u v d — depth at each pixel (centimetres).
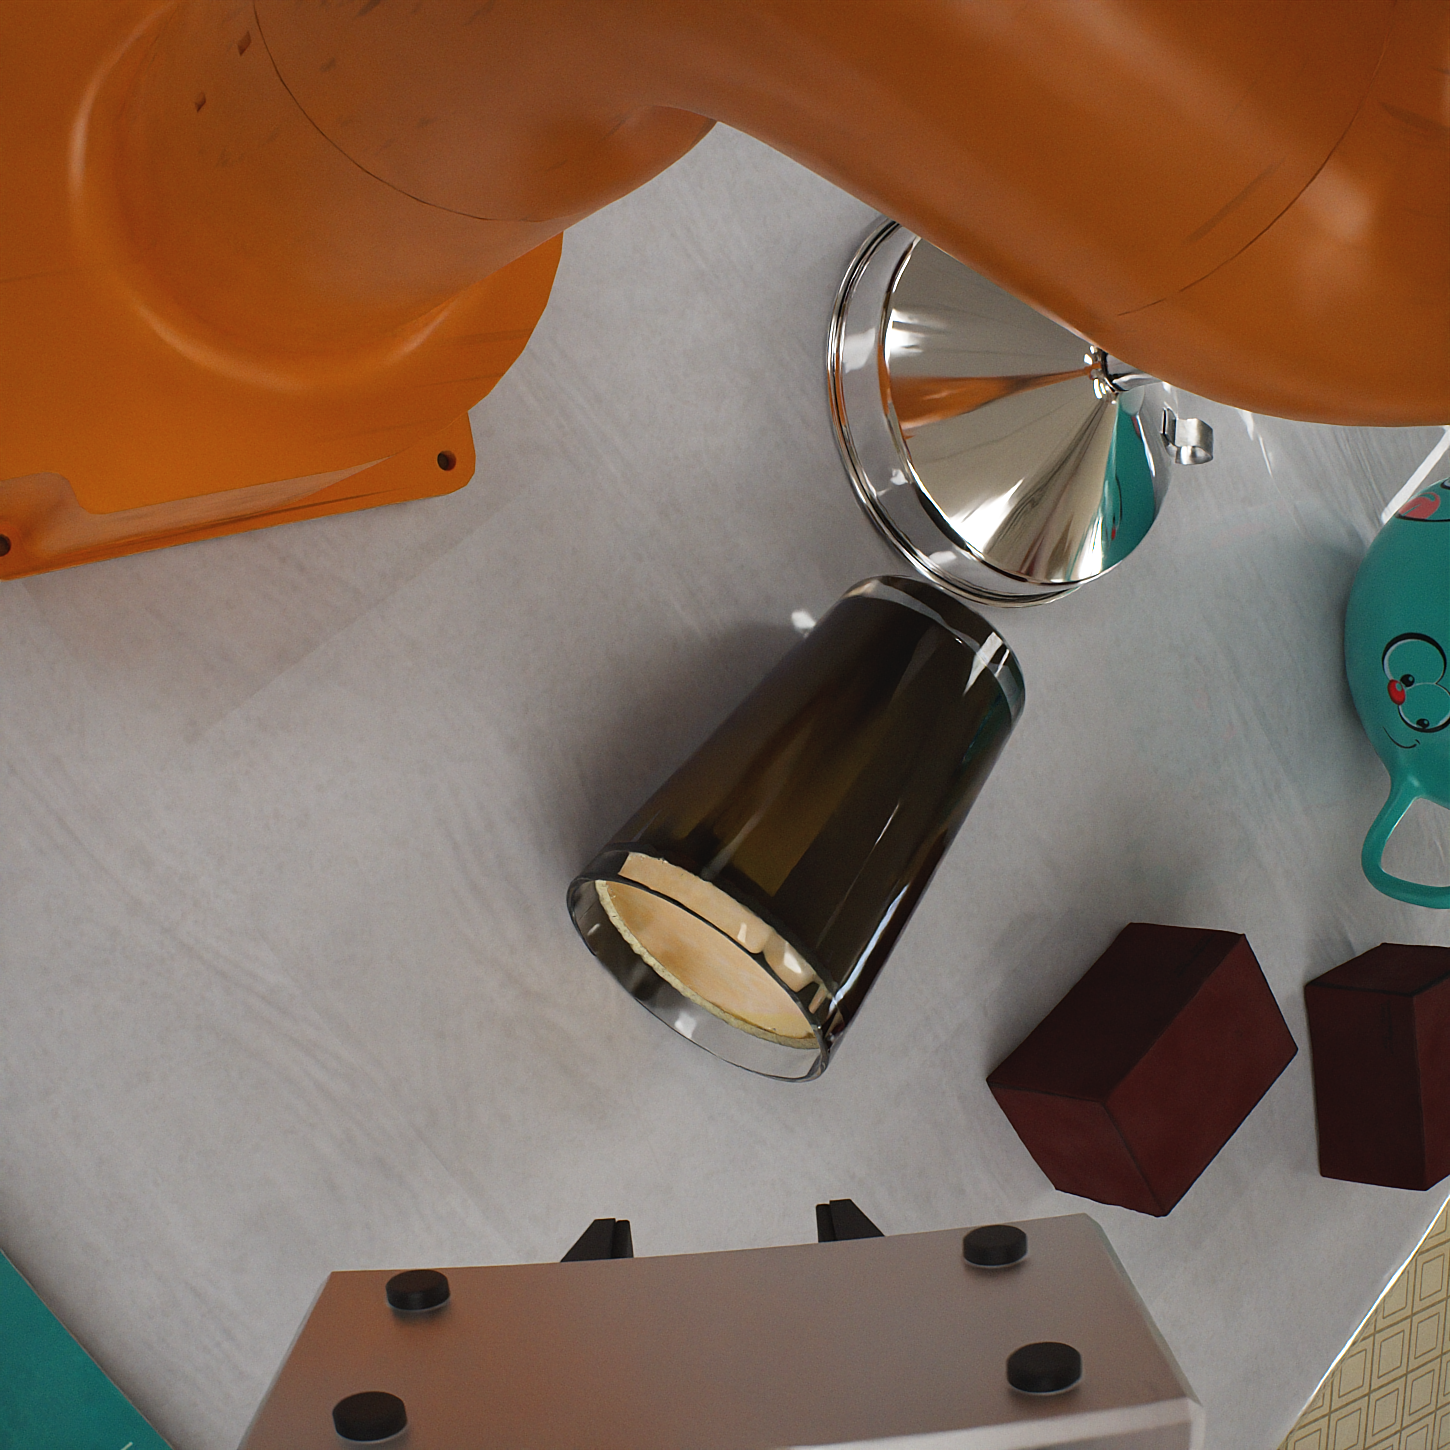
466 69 19.5
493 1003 42.8
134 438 30.6
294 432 32.4
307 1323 14.8
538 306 35.3
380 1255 40.9
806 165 20.6
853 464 48.7
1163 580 55.8
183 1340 38.0
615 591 44.8
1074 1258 15.0
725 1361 13.6
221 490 31.6
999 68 17.5
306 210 24.8
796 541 47.9
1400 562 55.5
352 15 19.7
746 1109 46.7
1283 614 59.2
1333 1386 176.0
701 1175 45.9
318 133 22.6
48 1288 36.2
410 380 33.7
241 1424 38.6
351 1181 40.5
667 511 45.7
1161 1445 12.0
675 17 17.4
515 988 43.1
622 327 45.1
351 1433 12.5
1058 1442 12.0
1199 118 18.1
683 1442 12.3
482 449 42.9
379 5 19.2
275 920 39.7
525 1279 15.7
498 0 18.0
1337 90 18.3
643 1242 44.9
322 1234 40.1
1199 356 21.6
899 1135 49.5
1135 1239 54.9
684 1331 14.3
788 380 47.9
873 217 49.7
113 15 30.1
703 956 42.8
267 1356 39.1
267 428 32.1
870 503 48.9
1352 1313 61.7
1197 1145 49.0
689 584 46.0
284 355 31.6
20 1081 36.2
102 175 29.7
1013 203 19.4
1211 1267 57.0
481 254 26.0
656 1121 45.2
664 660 45.6
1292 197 19.0
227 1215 38.8
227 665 39.2
